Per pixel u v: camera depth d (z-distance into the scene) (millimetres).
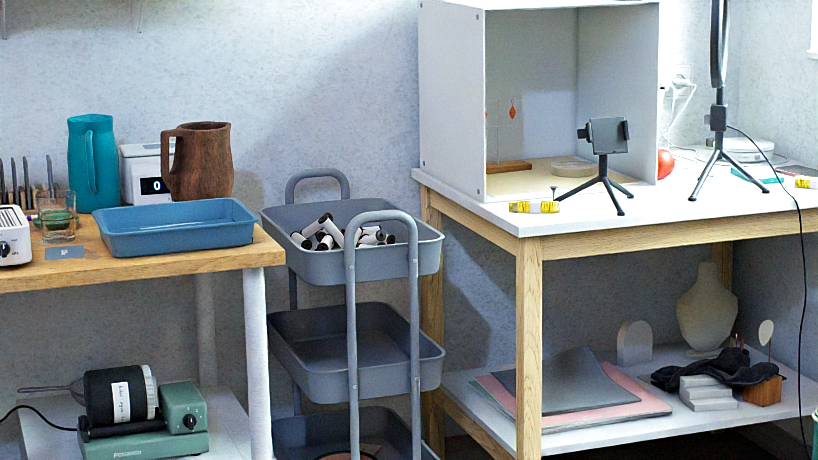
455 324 3455
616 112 3193
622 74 3148
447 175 3124
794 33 3319
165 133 2789
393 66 3260
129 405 2734
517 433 2885
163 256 2555
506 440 2975
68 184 3079
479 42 2871
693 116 3543
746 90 3537
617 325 3603
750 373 3124
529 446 2865
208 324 3156
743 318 3649
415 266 2793
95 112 3064
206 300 3142
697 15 3485
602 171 2869
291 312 3216
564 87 3367
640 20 3046
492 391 3207
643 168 3095
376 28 3227
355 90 3243
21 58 2990
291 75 3187
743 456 3549
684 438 3671
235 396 3311
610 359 3469
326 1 3176
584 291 3551
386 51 3247
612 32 3175
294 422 3276
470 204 2962
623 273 3576
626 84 3134
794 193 2974
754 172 3115
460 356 3478
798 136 3342
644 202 2916
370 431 3340
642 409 3080
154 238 2548
